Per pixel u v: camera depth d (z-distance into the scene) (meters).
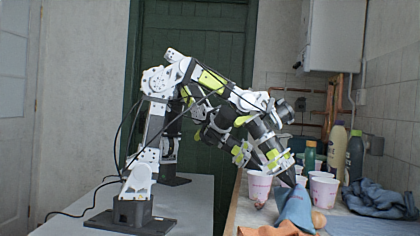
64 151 2.983
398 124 1.392
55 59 2.975
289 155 0.971
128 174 0.890
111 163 2.938
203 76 0.923
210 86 0.929
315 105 2.736
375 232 0.951
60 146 2.986
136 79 2.955
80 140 2.965
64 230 0.862
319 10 1.952
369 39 1.867
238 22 2.880
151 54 2.983
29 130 2.826
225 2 2.882
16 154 2.696
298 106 2.659
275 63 2.772
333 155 1.506
